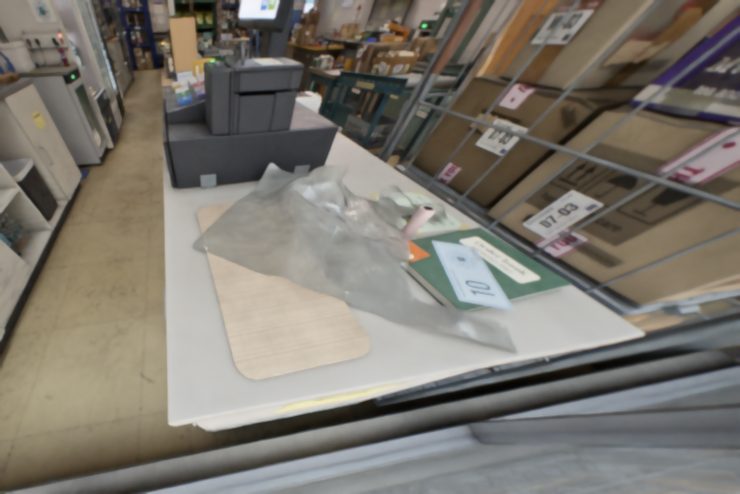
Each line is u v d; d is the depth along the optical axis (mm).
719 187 275
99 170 2666
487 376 508
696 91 285
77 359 1191
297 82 394
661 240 314
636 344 325
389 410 1008
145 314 1363
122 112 3913
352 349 262
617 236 347
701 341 857
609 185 346
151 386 1096
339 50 4074
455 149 553
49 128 1881
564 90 399
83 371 1150
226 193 506
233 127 435
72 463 913
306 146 486
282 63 385
